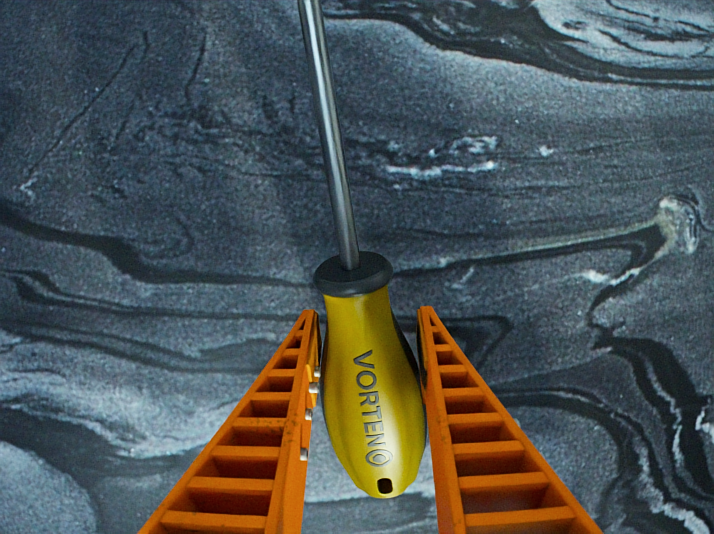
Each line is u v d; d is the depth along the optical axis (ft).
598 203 0.736
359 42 0.736
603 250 0.731
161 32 0.724
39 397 0.677
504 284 0.720
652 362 0.723
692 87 0.760
